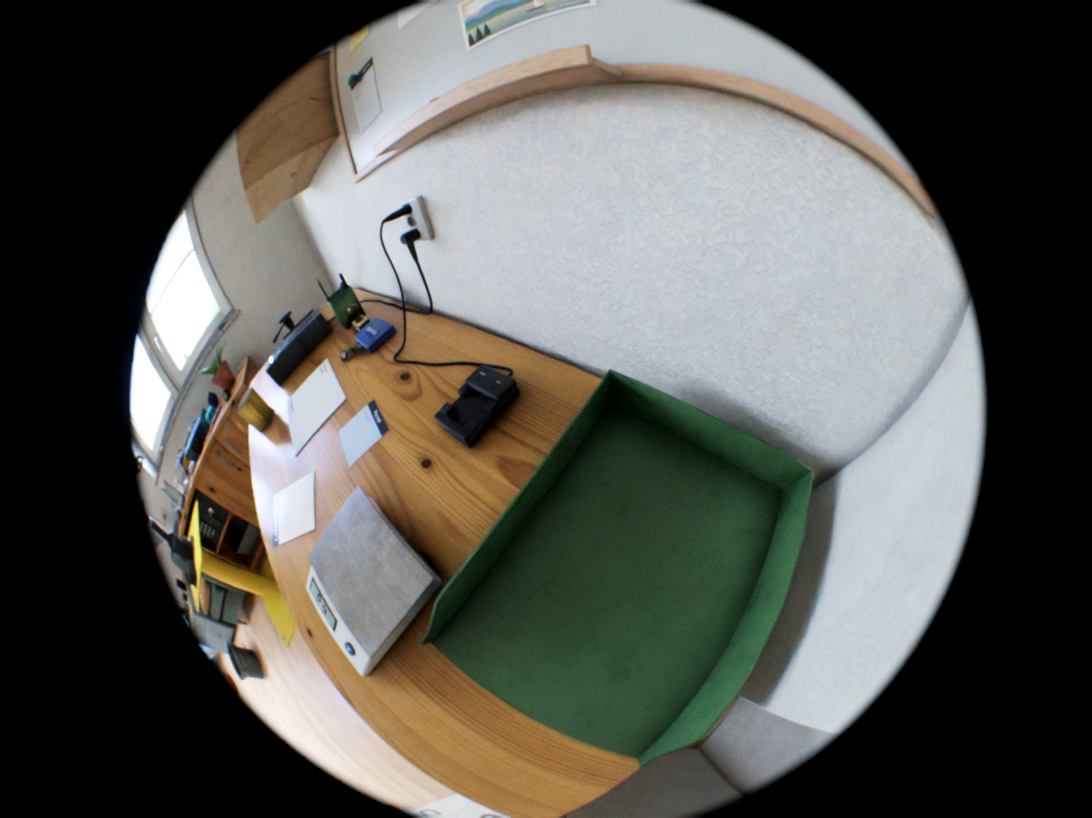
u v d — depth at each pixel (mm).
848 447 185
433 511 271
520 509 227
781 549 175
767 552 198
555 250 271
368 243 494
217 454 475
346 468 311
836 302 123
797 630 121
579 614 197
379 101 128
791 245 124
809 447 231
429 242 375
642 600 198
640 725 114
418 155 227
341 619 163
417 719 115
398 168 258
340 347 509
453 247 356
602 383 274
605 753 96
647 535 235
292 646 471
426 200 297
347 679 128
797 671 78
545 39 55
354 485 294
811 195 82
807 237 109
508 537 232
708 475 261
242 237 414
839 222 78
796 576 182
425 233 343
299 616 166
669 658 158
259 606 539
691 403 322
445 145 203
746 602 174
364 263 598
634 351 320
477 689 153
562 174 191
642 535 235
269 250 635
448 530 258
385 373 420
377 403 379
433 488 288
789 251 129
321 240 701
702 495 250
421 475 299
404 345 454
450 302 487
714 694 106
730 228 150
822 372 171
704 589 193
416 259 382
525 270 320
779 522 206
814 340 160
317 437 351
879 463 120
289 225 670
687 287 217
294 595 184
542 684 155
